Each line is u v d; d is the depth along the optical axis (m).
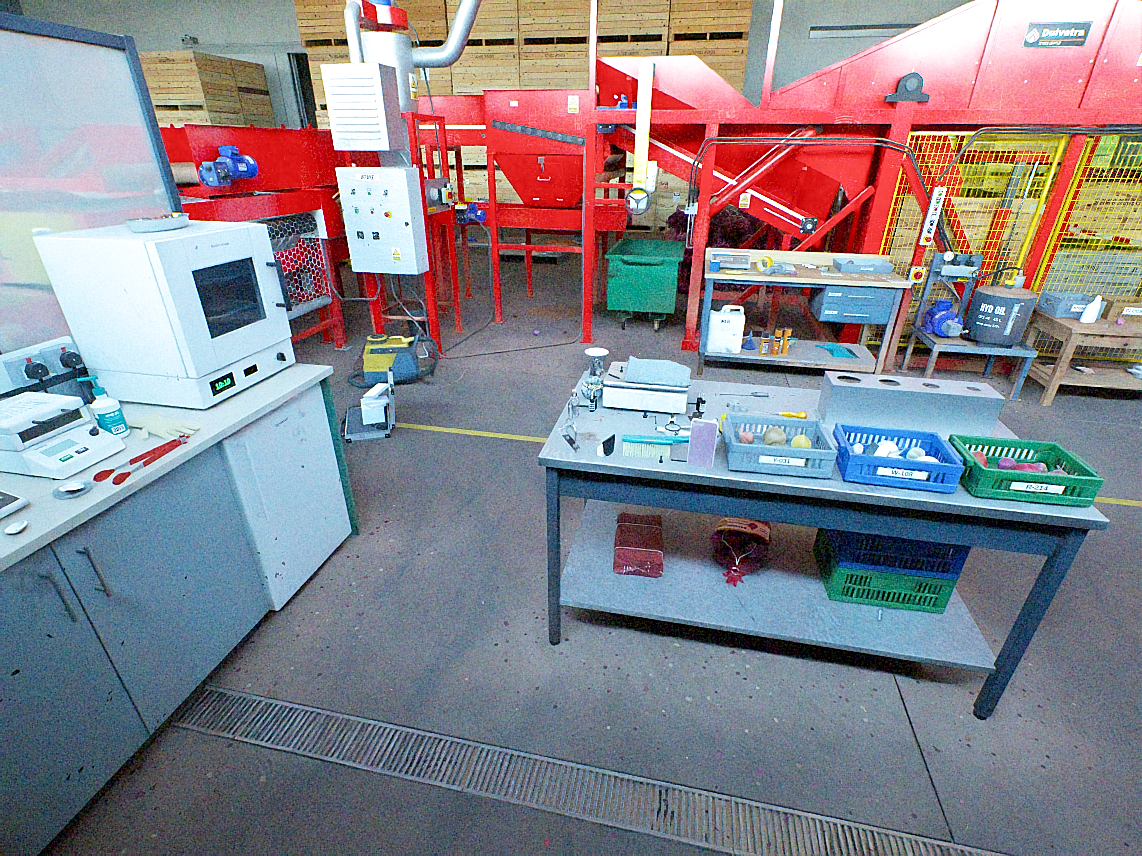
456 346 5.455
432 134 5.797
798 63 13.803
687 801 1.673
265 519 2.139
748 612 2.040
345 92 4.197
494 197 5.618
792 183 4.968
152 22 16.532
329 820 1.605
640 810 1.641
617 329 6.020
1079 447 3.688
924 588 2.137
